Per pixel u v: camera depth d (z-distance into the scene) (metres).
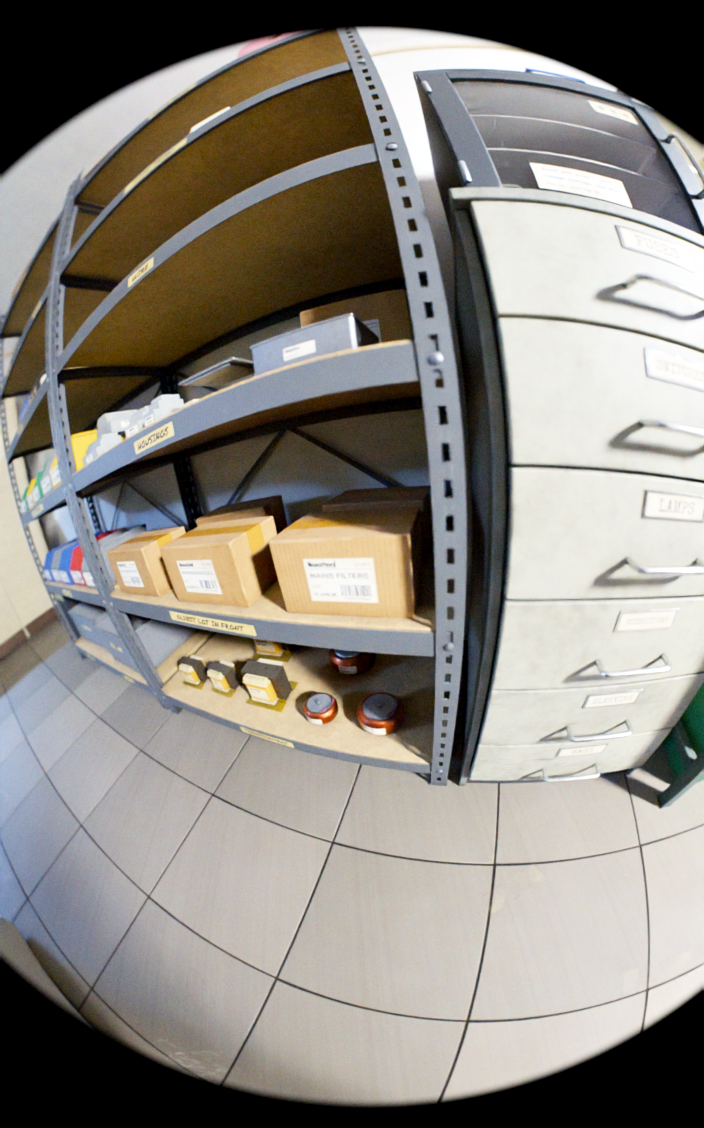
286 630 0.456
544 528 0.272
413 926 0.275
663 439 0.189
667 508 0.214
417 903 0.319
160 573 0.578
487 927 0.245
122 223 0.221
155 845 0.391
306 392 0.294
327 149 0.206
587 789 0.443
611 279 0.135
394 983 0.168
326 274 0.453
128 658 0.827
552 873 0.304
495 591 0.335
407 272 0.207
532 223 0.132
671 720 0.316
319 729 0.651
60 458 0.470
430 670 0.792
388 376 0.267
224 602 0.507
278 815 0.520
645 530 0.234
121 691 0.890
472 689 0.541
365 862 0.413
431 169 0.316
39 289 0.341
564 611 0.302
